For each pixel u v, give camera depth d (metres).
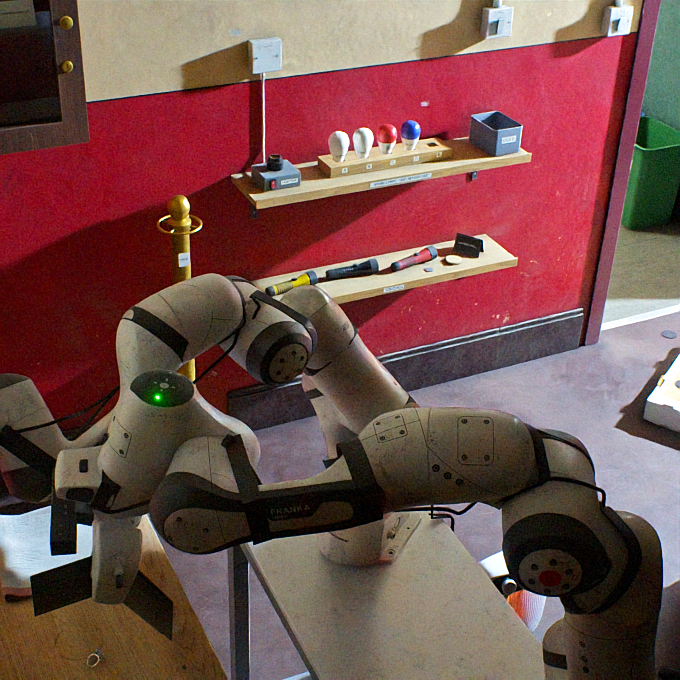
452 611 2.034
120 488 1.324
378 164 3.287
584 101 3.674
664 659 2.961
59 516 1.363
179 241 3.066
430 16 3.267
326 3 3.104
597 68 3.629
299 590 2.067
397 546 2.159
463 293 3.866
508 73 3.487
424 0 3.232
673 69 5.017
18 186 2.983
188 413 1.281
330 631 1.985
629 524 1.289
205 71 3.050
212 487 1.228
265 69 3.088
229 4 2.985
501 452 1.218
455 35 3.336
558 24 3.477
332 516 1.226
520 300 4.001
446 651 1.954
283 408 3.748
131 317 1.607
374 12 3.182
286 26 3.087
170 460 1.318
